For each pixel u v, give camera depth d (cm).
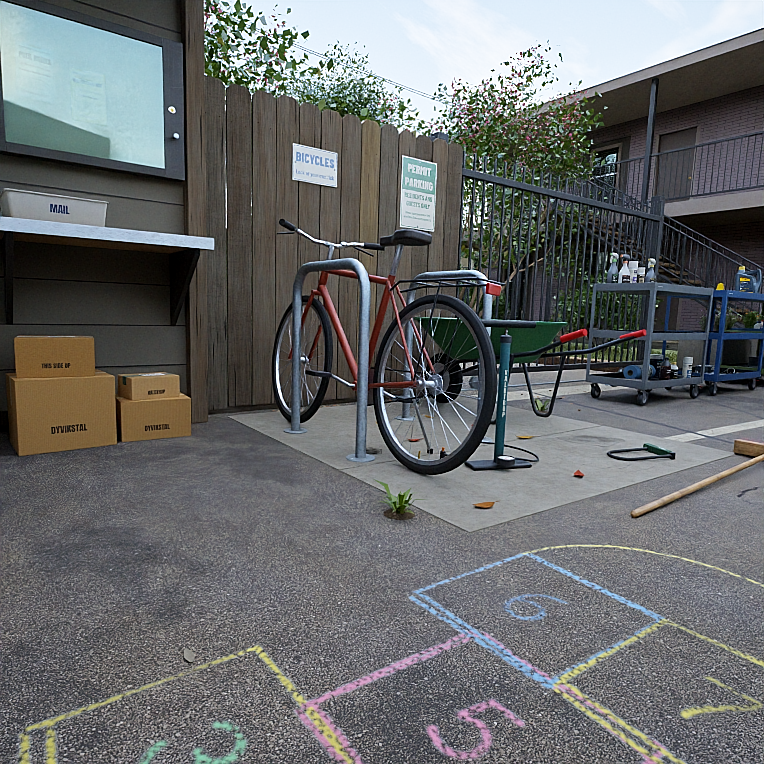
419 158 371.1
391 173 359.1
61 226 208.2
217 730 80.1
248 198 305.9
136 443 241.6
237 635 103.3
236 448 238.6
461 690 90.2
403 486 192.9
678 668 97.7
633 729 82.8
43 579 121.6
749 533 161.1
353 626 107.4
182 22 262.4
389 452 238.5
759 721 85.3
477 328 186.3
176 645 99.7
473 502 178.9
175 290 268.8
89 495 175.1
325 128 327.9
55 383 220.8
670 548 148.8
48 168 240.8
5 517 155.4
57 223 207.3
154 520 156.7
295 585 122.6
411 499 179.8
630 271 420.2
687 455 250.1
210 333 303.3
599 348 300.8
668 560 141.3
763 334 488.6
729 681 94.6
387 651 99.9
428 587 123.6
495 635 105.9
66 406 224.4
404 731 81.0
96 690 87.5
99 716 82.0
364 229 352.8
